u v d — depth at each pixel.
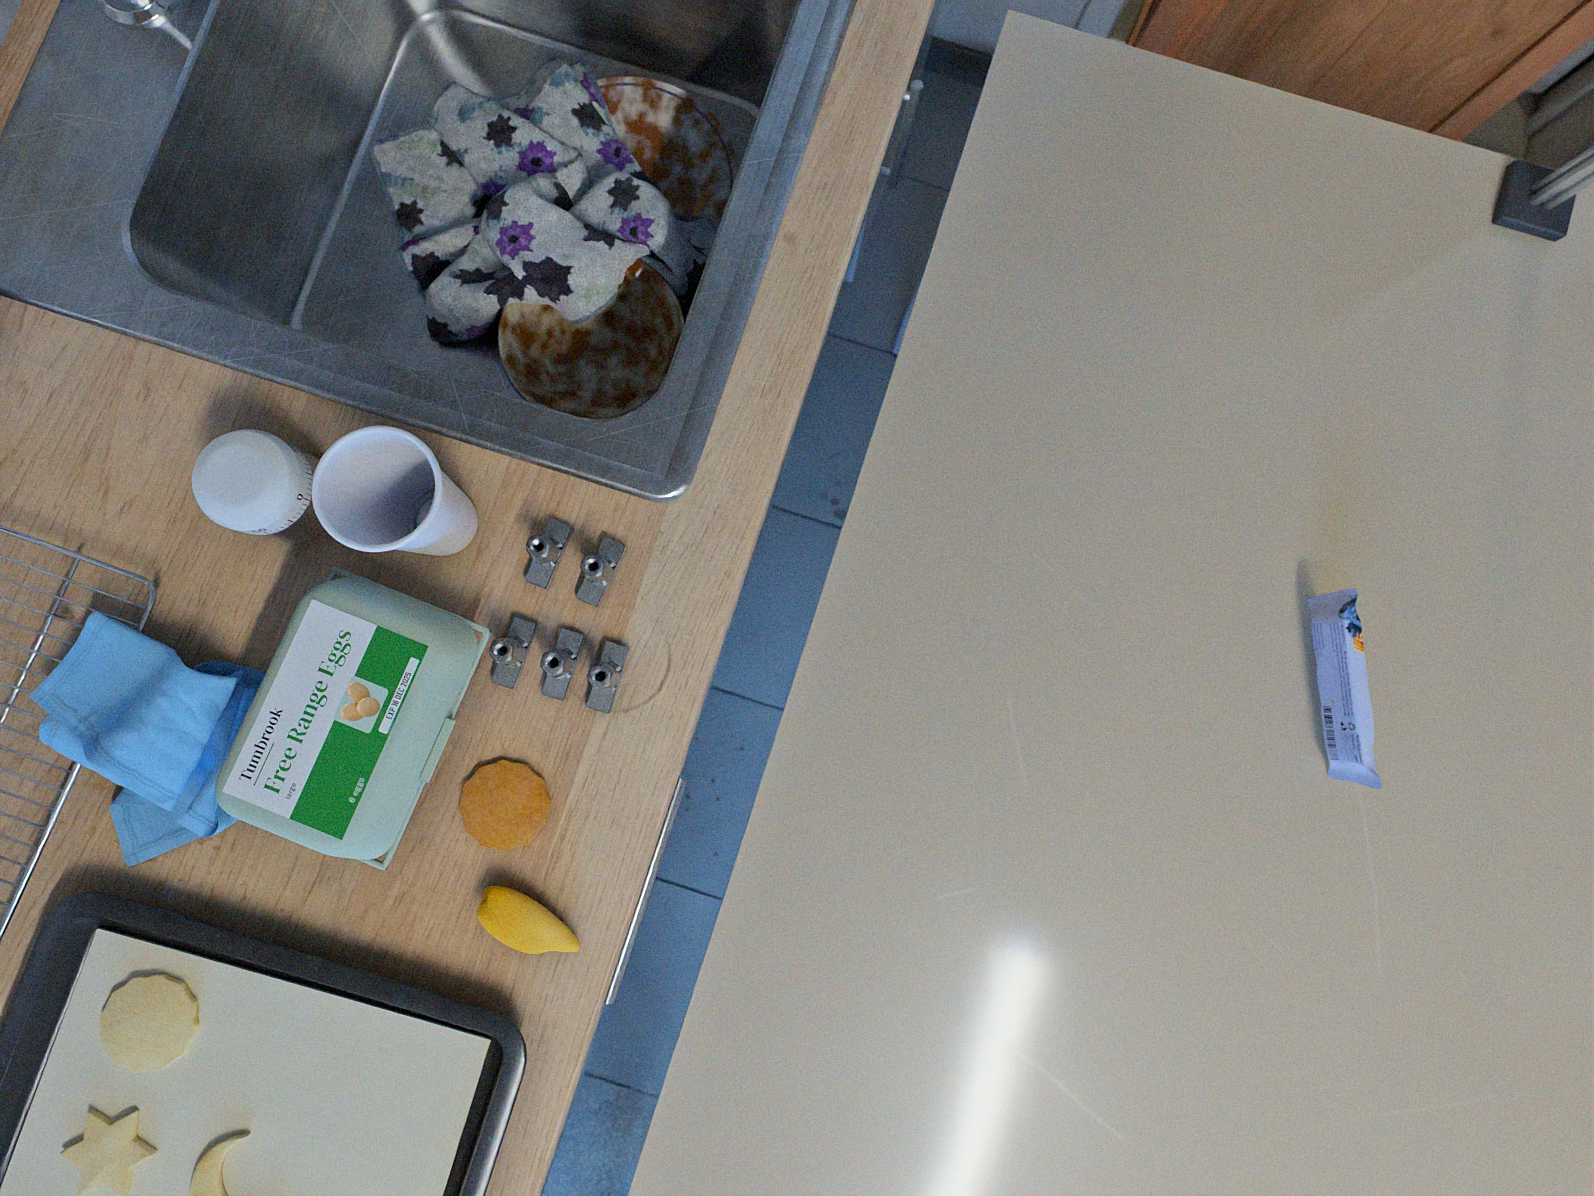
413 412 0.560
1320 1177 0.688
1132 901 0.709
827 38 0.592
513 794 0.533
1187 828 0.716
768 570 1.474
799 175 0.585
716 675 1.453
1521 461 0.753
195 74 0.592
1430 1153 0.691
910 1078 0.692
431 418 0.559
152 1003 0.511
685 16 0.702
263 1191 0.506
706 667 0.548
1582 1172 0.691
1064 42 0.791
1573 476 0.752
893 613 0.732
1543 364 0.763
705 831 1.426
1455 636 0.736
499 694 0.545
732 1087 0.689
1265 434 0.753
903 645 0.729
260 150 0.662
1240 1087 0.694
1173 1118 0.691
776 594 1.469
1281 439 0.753
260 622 0.548
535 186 0.679
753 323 0.573
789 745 0.719
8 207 0.573
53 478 0.556
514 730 0.542
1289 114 0.786
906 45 0.596
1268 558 0.741
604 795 0.539
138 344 0.566
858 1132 0.687
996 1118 0.689
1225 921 0.708
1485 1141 0.692
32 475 0.556
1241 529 0.744
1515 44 1.111
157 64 0.585
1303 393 0.757
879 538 0.739
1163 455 0.750
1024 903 0.707
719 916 0.703
